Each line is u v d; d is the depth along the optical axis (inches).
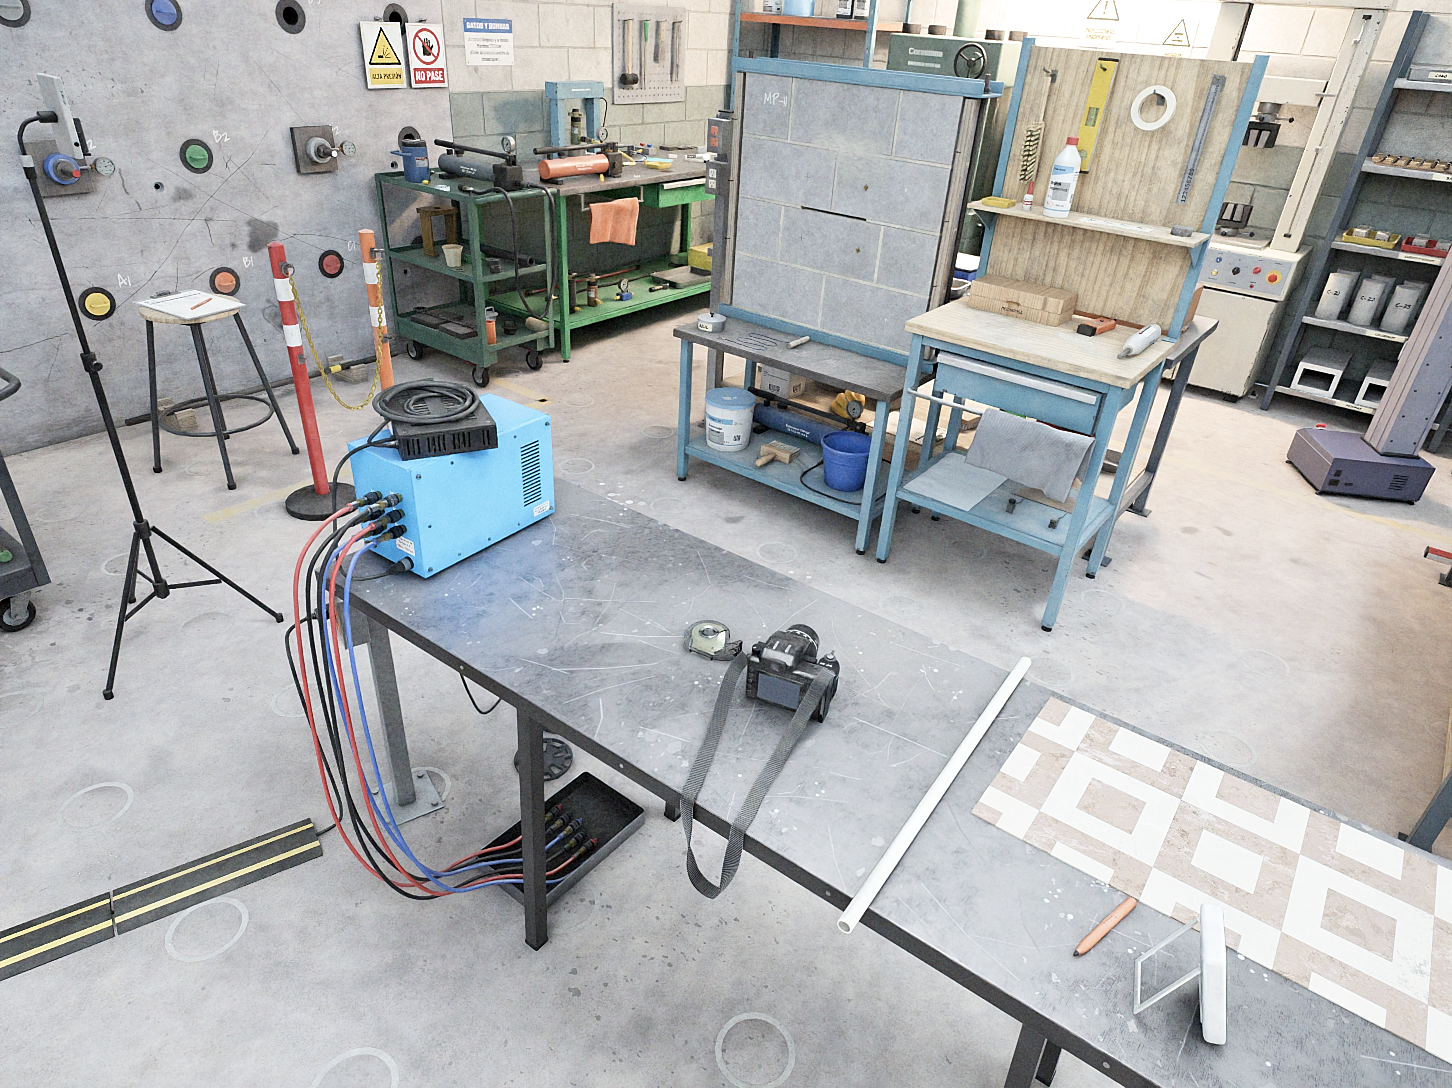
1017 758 52.41
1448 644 117.39
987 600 119.77
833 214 122.07
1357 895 45.43
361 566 65.65
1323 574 130.99
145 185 139.76
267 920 72.99
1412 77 155.65
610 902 76.35
